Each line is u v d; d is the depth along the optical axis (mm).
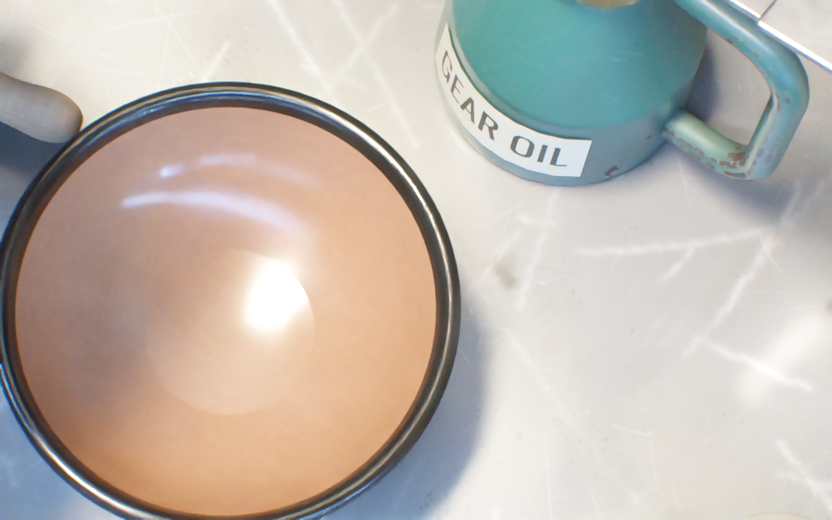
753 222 674
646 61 613
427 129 676
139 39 679
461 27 630
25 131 642
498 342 655
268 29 683
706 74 689
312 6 687
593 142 637
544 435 647
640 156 667
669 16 609
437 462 641
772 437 652
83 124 668
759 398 655
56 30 678
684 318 662
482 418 647
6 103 638
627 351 657
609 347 657
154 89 674
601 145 641
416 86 681
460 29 631
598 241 668
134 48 678
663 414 651
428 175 671
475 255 664
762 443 651
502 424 647
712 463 648
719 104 686
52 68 674
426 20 688
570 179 666
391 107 678
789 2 542
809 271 670
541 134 634
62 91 671
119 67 675
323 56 682
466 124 662
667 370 656
